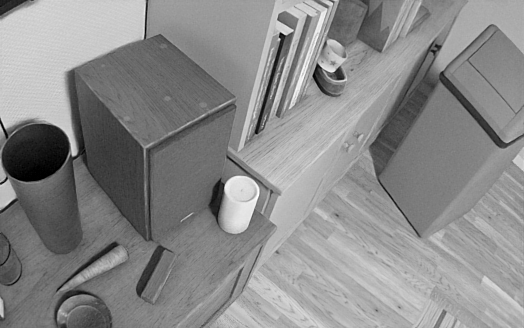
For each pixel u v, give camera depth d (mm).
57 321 680
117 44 886
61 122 883
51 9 673
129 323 738
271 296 1438
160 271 784
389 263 1608
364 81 1203
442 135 1473
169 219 827
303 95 1084
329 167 1310
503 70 1257
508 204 1948
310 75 1032
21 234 793
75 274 773
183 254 853
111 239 839
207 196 891
